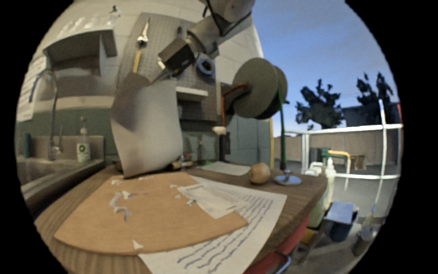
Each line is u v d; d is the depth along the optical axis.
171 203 0.164
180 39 0.259
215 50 0.320
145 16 0.485
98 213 0.103
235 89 0.596
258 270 0.123
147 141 0.311
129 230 0.090
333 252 0.392
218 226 0.112
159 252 0.073
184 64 0.331
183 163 0.414
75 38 0.213
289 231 0.113
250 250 0.077
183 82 0.608
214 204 0.162
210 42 0.274
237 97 0.667
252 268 0.115
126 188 0.203
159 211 0.138
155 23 0.521
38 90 0.199
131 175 0.269
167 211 0.140
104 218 0.098
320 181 0.205
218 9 0.191
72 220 0.068
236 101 0.676
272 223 0.110
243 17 0.224
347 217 0.355
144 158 0.292
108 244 0.063
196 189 0.224
